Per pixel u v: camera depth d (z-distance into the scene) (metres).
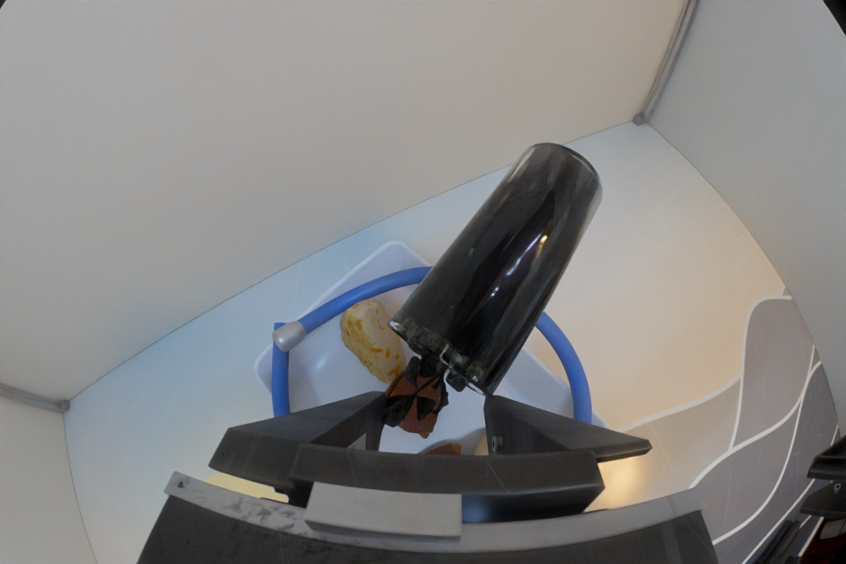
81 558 0.211
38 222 0.166
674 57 0.360
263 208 0.335
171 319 0.396
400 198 0.439
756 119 0.282
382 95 0.287
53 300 0.235
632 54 0.355
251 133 0.253
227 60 0.186
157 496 0.310
